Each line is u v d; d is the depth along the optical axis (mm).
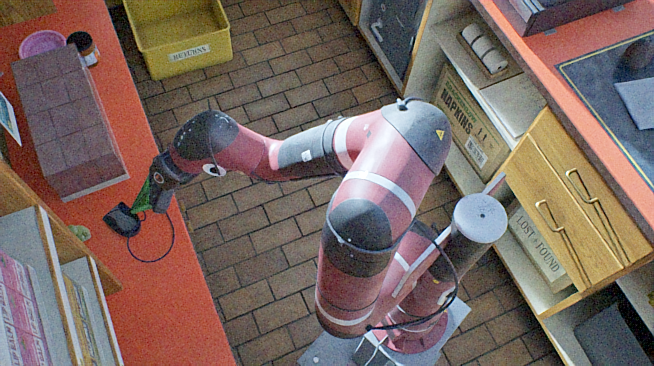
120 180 1289
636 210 1329
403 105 717
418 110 713
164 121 2432
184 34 2663
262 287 2113
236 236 2203
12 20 1480
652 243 1335
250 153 1008
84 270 958
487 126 2048
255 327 2041
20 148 1320
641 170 1368
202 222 2222
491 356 2042
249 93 2529
